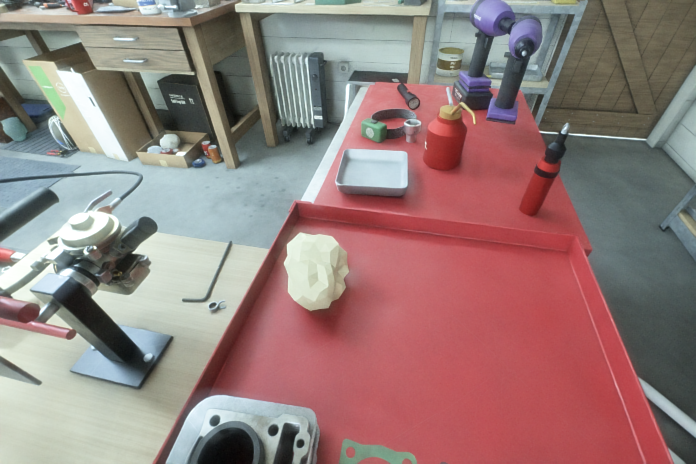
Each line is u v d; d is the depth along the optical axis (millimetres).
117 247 356
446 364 360
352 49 2340
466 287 436
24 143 2586
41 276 531
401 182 617
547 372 352
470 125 811
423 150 725
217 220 1856
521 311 408
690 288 1450
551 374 350
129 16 1656
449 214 563
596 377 347
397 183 617
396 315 407
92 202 394
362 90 1033
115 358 409
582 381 344
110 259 372
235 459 292
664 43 2029
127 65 1860
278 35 2383
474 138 761
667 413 1072
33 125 2755
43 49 2754
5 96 2545
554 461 293
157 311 477
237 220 1853
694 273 1511
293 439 297
